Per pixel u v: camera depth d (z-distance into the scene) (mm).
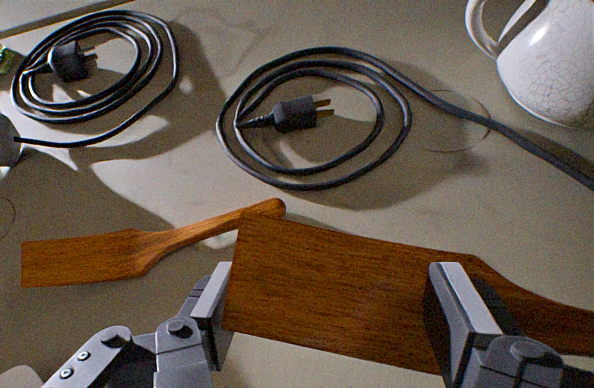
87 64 384
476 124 267
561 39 208
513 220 231
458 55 300
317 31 349
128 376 96
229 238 268
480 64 291
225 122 321
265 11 380
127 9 438
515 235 226
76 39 426
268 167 285
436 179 254
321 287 116
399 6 342
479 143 260
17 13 493
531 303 112
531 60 226
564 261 213
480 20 242
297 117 287
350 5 357
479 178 248
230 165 299
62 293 277
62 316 268
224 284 114
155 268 270
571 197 229
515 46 236
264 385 218
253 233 114
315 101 295
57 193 326
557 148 246
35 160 351
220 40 374
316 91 315
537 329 110
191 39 385
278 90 325
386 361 114
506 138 257
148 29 410
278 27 364
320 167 273
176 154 317
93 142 339
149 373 96
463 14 320
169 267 268
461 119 272
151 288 263
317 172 275
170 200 296
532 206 232
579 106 216
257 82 328
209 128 322
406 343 115
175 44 379
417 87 287
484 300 93
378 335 115
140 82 362
